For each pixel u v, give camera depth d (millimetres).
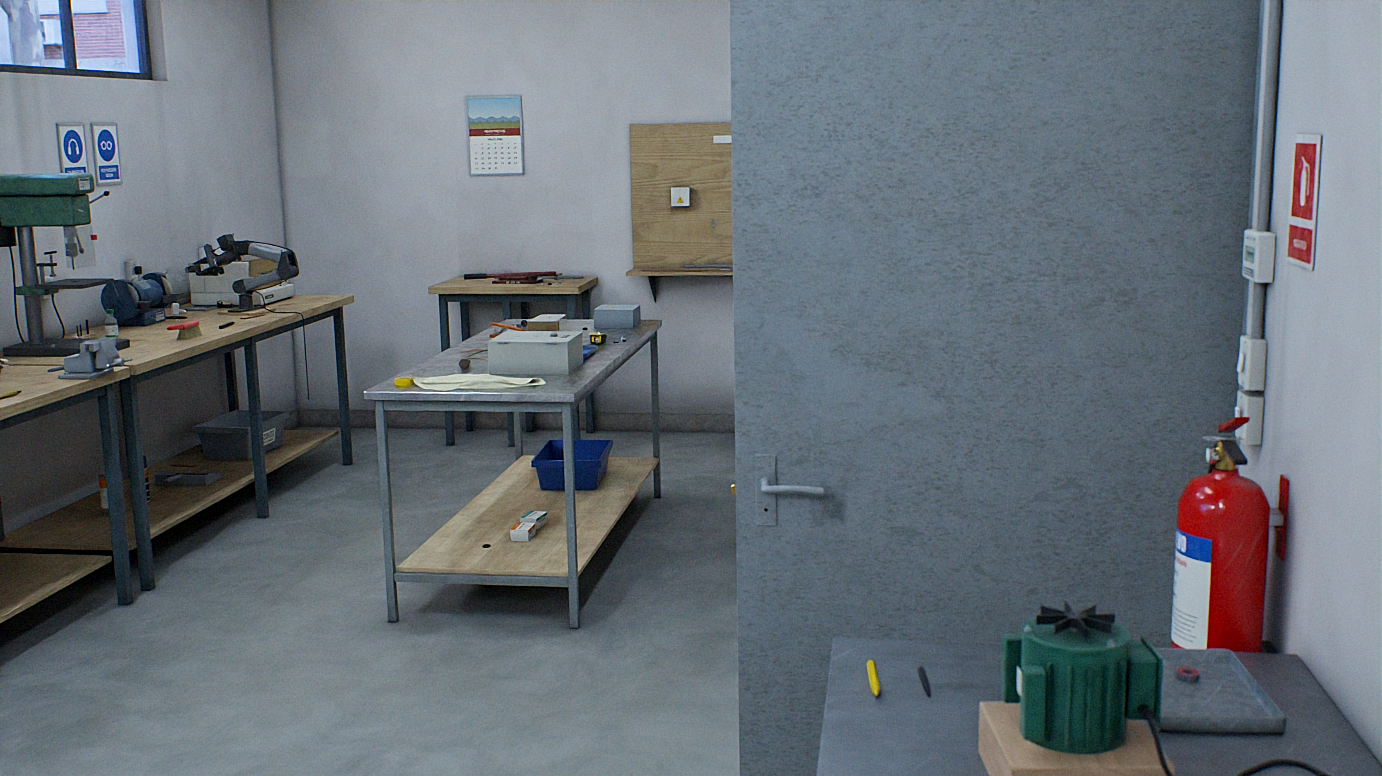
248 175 7627
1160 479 2707
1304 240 2206
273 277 6471
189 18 6976
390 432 8075
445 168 7878
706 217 7687
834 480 2781
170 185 6807
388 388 4831
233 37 7441
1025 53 2589
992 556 2773
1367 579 1909
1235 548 2264
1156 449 2697
